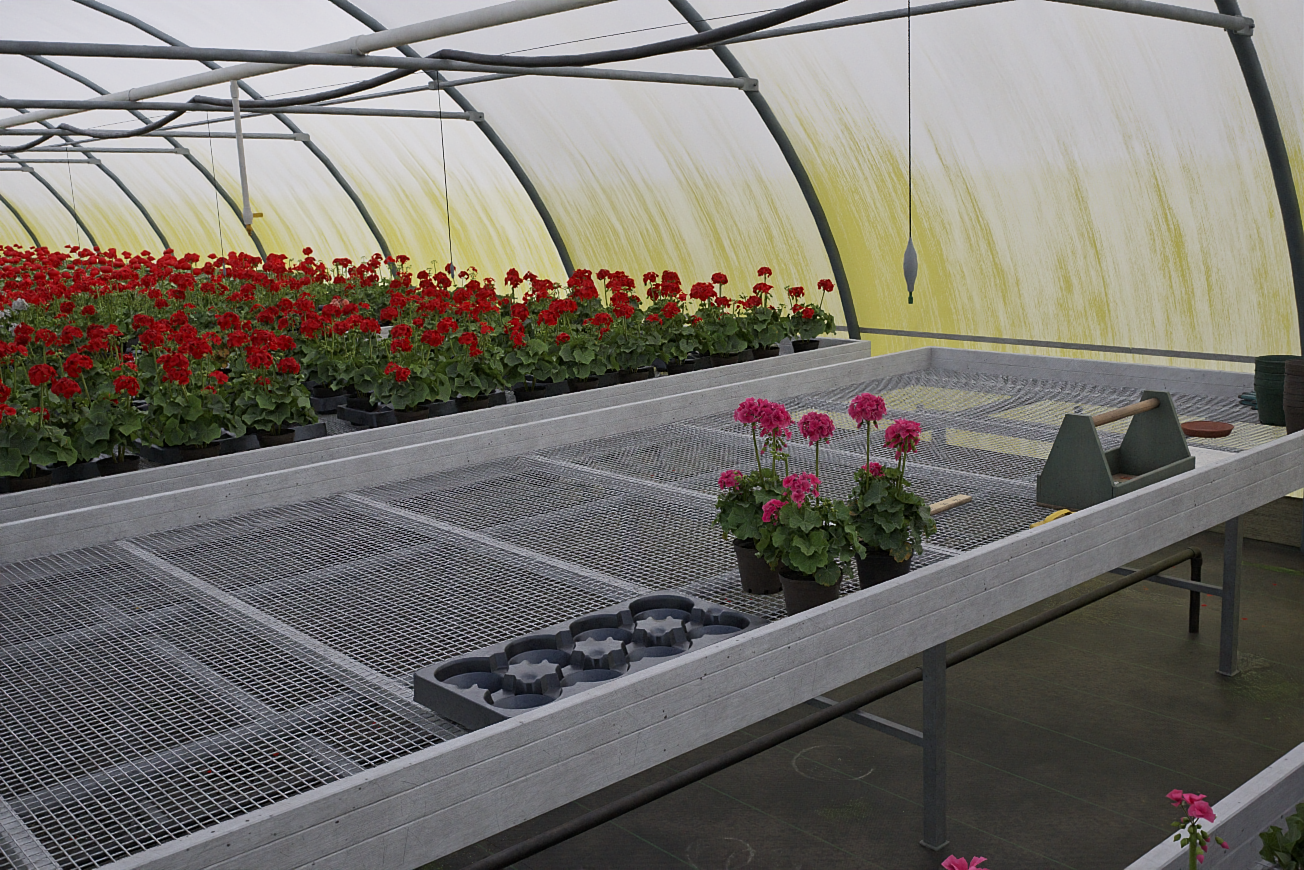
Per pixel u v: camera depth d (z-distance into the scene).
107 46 4.024
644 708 1.889
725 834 3.136
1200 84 4.519
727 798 3.316
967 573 2.379
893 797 3.280
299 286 6.630
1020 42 4.810
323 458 3.812
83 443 3.460
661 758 1.924
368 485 3.552
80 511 3.061
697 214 7.012
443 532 3.084
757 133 6.215
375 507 3.304
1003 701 3.828
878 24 5.123
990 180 5.491
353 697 2.181
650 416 4.191
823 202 6.284
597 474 3.547
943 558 2.709
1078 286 5.523
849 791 3.322
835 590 2.262
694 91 6.220
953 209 5.744
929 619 2.319
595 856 3.063
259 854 1.515
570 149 7.337
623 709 1.862
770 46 5.616
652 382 4.612
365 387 4.369
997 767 3.415
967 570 2.378
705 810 3.259
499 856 2.503
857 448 3.722
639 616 2.272
